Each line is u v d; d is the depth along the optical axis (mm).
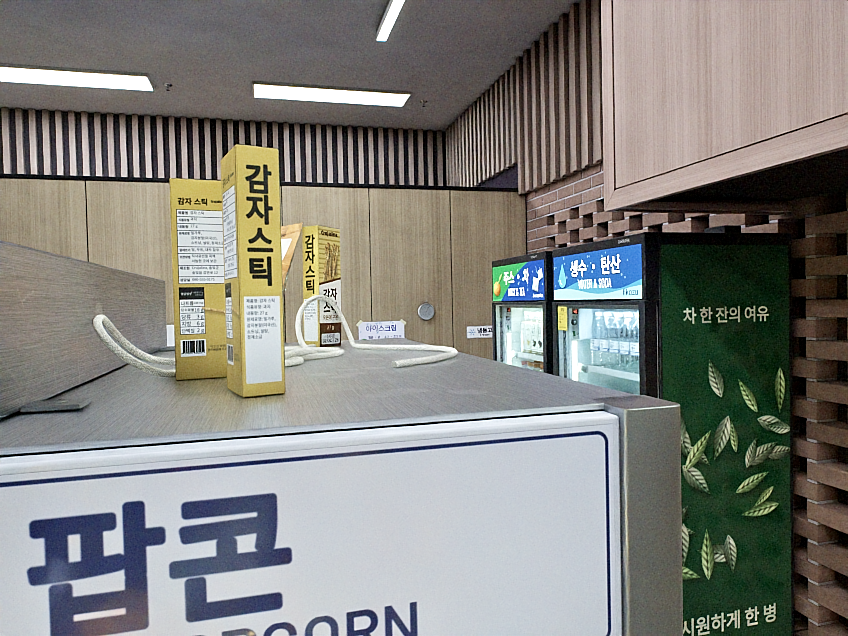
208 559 257
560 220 3619
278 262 376
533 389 376
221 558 258
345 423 287
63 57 3854
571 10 3311
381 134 5550
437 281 3932
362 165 5509
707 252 1934
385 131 5600
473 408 315
